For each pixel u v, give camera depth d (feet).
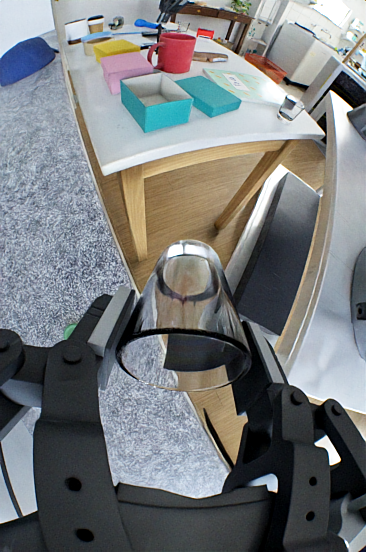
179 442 0.488
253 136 1.002
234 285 2.839
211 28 3.446
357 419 3.234
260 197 3.212
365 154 1.207
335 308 0.825
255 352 0.230
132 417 0.487
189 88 0.899
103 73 0.915
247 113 1.017
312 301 0.850
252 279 2.536
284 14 2.175
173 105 0.761
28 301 0.502
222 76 1.046
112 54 0.836
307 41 2.717
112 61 0.773
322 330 0.795
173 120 0.867
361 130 1.266
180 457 0.477
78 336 0.180
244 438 0.175
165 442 0.483
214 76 1.031
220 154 1.326
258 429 0.171
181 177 3.581
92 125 0.853
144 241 2.393
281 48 3.889
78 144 0.613
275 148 1.461
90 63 0.990
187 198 3.516
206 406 2.951
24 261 0.518
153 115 0.778
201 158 1.298
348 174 1.046
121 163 0.853
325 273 0.847
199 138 0.911
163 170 1.273
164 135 0.888
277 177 3.325
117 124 0.870
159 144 0.873
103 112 0.879
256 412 0.185
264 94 1.065
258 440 0.169
